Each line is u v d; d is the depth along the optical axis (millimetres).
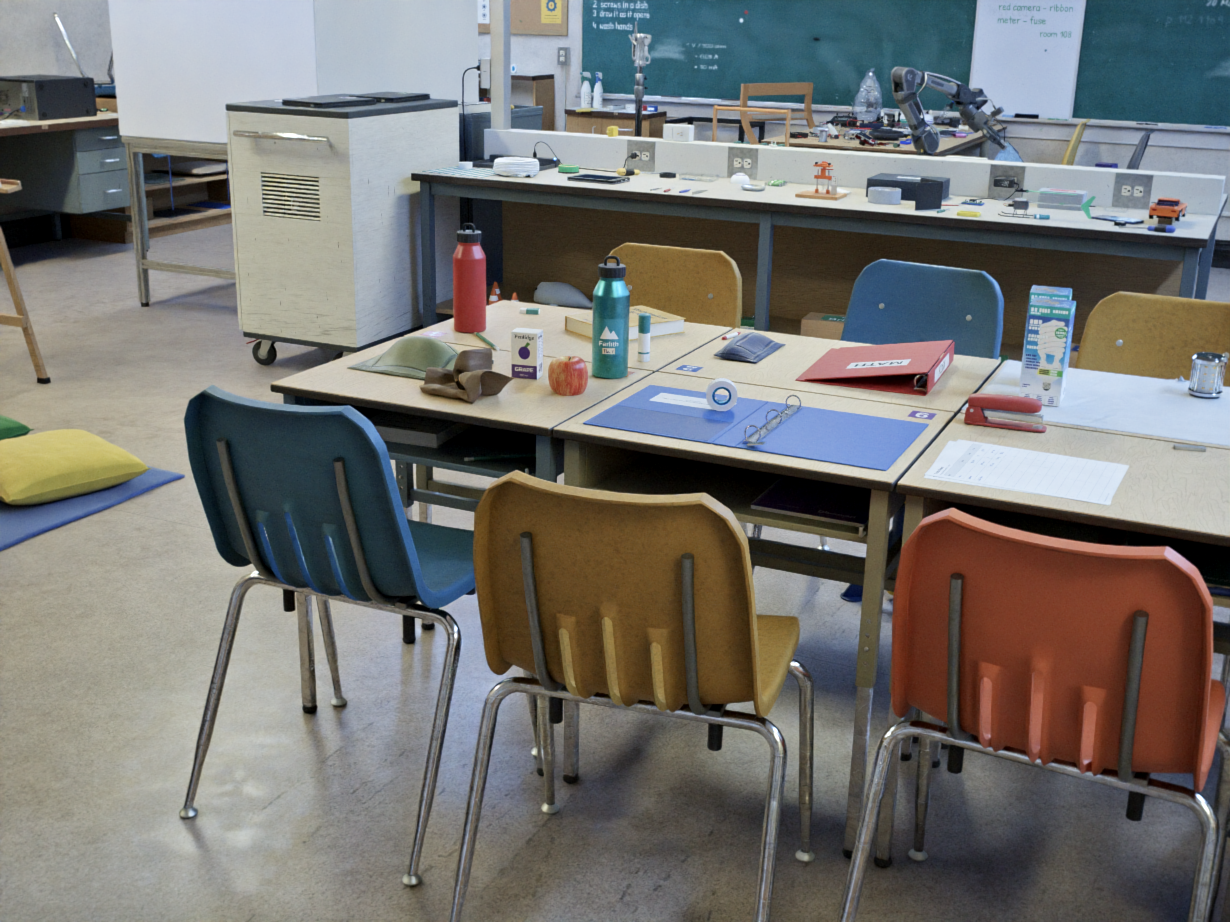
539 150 5670
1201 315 3113
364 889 2328
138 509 3993
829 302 5377
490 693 2168
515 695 2984
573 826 2518
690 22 9058
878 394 2681
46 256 7663
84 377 5321
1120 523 2060
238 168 5259
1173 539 2314
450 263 5769
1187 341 3131
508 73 5700
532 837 2482
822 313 5036
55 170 7404
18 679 3002
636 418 2480
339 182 5087
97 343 5830
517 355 2721
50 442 4100
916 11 8454
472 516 3999
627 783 2660
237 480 2310
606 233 5691
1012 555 1745
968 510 2445
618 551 1867
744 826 2530
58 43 7973
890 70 8614
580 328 3095
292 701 2937
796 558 2827
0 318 5157
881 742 2073
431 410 2522
